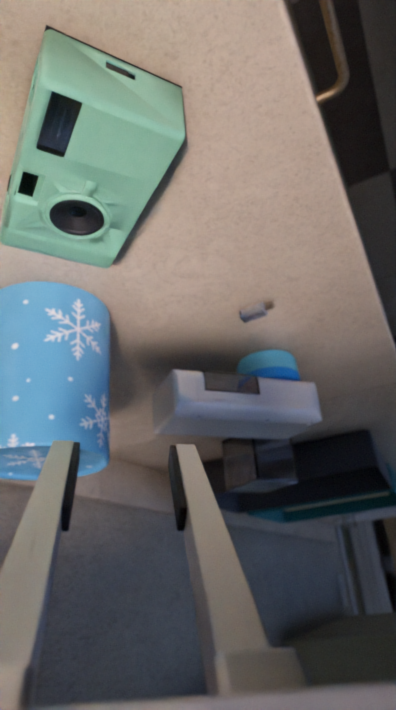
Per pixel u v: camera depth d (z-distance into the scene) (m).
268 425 0.459
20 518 0.605
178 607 0.871
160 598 0.828
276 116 0.244
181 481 0.140
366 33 1.112
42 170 0.216
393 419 0.739
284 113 0.243
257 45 0.211
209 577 0.105
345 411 0.682
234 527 1.187
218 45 0.210
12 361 0.319
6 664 0.080
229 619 0.096
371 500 1.235
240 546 1.189
